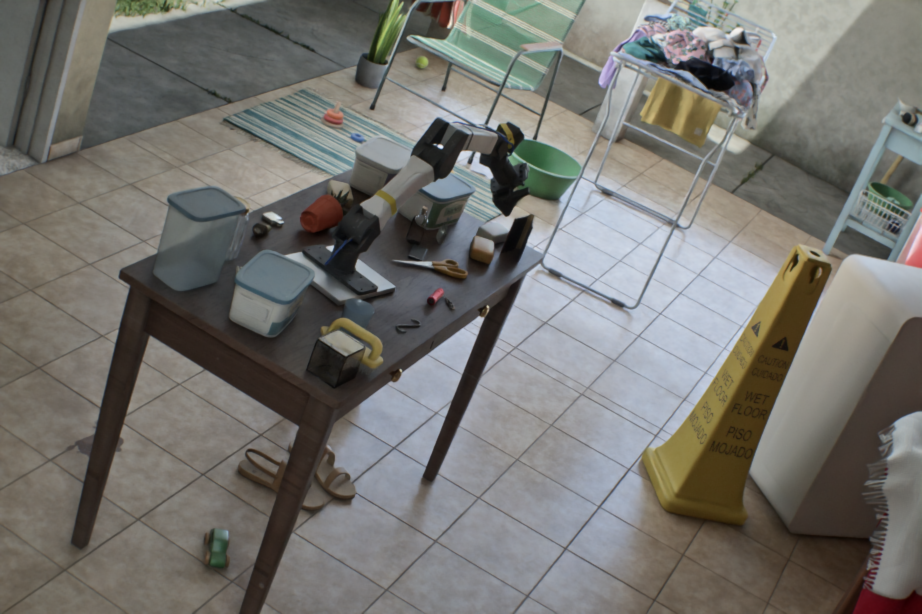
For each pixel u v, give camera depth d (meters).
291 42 7.044
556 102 7.682
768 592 4.211
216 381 4.178
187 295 2.979
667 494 4.426
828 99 8.088
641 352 5.347
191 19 6.847
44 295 4.247
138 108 5.697
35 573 3.204
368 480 4.013
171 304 2.938
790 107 8.200
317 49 7.084
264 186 5.464
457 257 3.608
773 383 4.310
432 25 7.655
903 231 6.877
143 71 6.058
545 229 6.063
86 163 5.110
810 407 4.490
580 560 4.028
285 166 5.695
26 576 3.185
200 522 3.588
